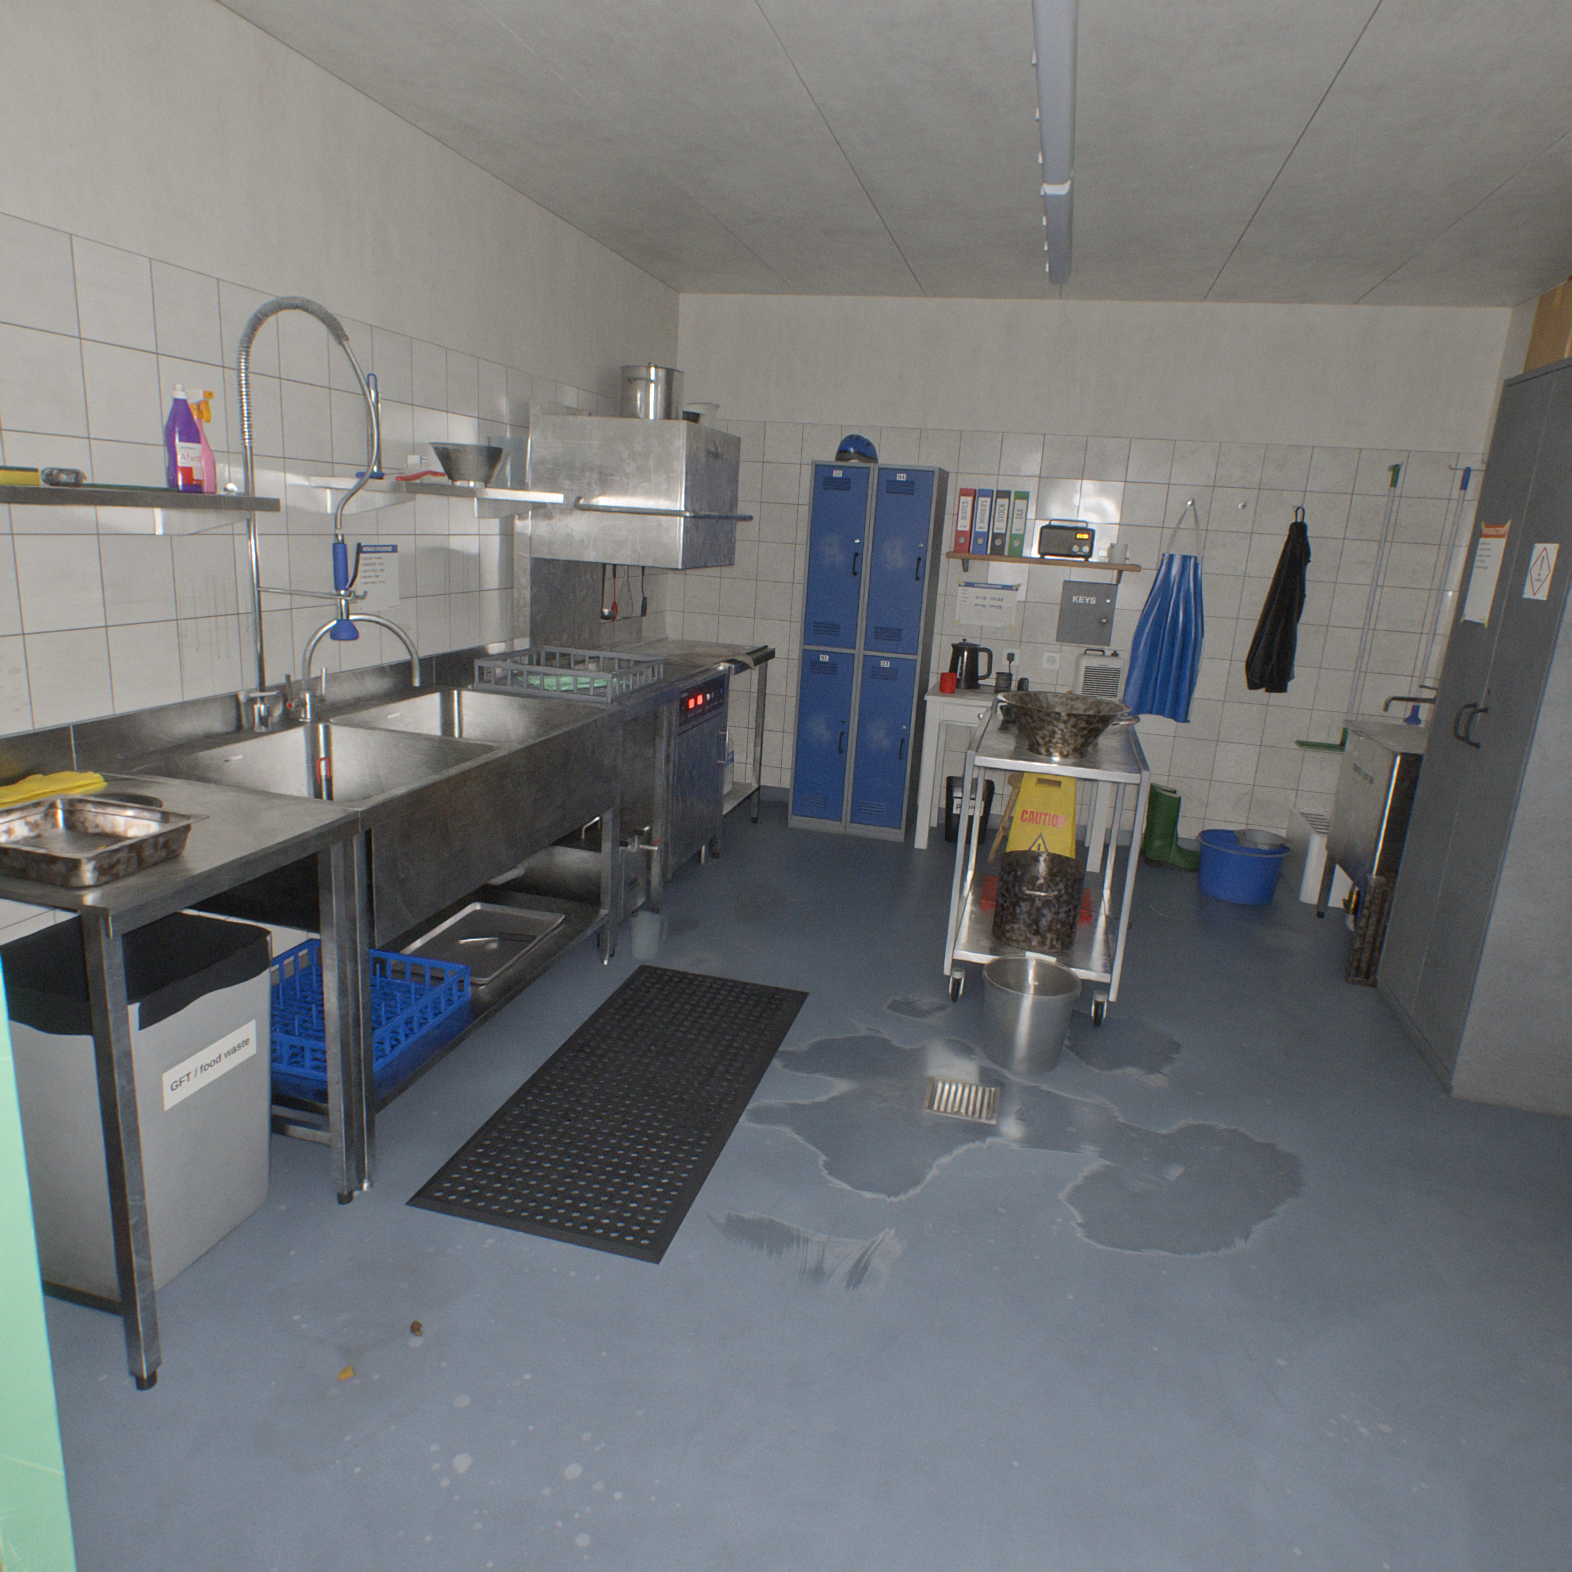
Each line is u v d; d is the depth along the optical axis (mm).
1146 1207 2521
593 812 3332
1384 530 4771
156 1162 1998
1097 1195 2555
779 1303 2136
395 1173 2464
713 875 4630
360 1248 2213
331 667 3124
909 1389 1945
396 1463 1729
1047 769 3262
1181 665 5177
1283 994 3781
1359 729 4217
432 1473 1716
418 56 2684
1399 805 3847
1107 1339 2098
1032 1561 1635
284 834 1979
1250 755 5212
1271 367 4823
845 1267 2252
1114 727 3969
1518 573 3091
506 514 3755
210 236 2512
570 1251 2245
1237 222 3611
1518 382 3263
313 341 2889
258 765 2734
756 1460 1778
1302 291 4510
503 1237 2275
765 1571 1592
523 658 4106
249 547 2671
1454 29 2203
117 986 1664
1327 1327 2170
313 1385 1869
